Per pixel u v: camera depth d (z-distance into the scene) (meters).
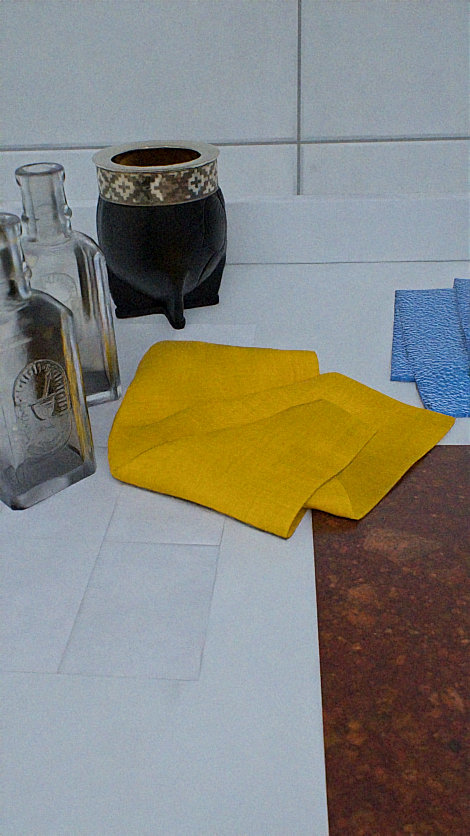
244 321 0.550
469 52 0.566
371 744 0.268
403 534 0.356
